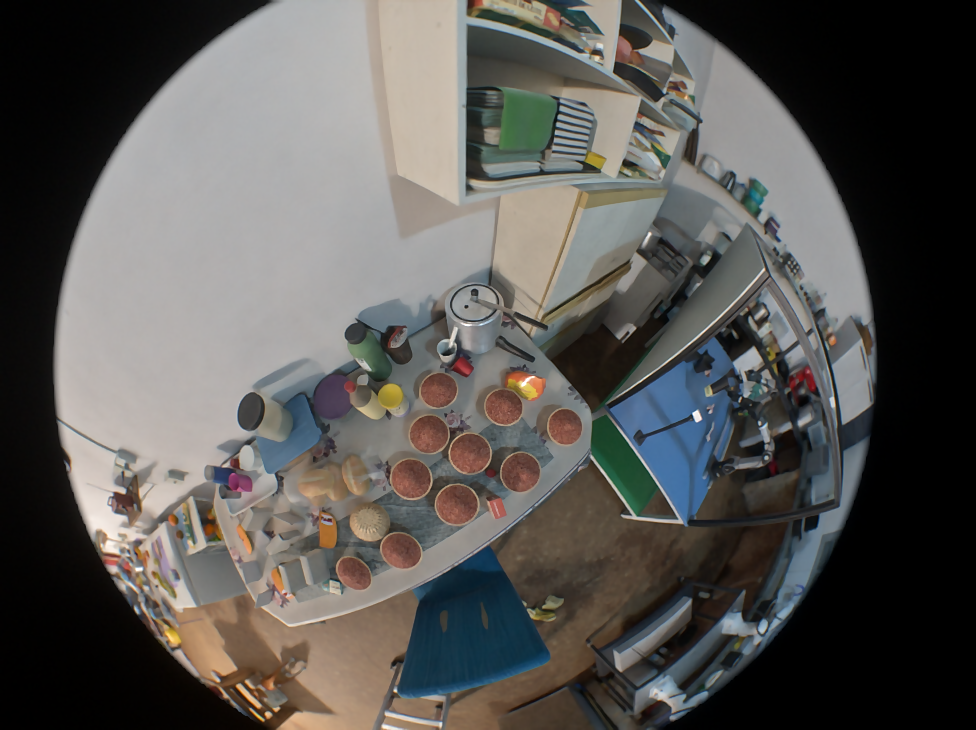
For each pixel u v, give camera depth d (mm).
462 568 867
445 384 873
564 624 940
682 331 709
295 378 779
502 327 1083
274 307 527
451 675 271
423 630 537
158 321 240
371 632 904
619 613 904
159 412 333
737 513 1063
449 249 799
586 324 1670
